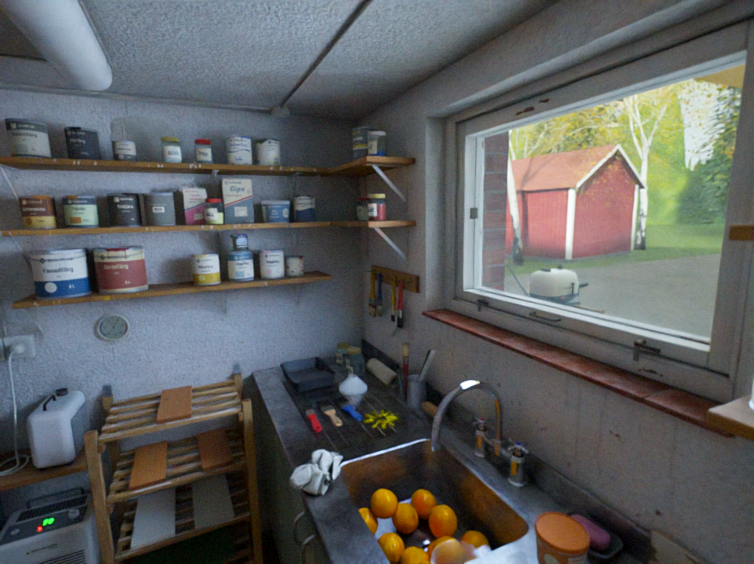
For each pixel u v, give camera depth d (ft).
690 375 2.727
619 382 2.919
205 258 5.482
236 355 6.383
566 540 2.700
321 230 6.680
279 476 5.311
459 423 4.677
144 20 3.212
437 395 5.062
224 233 6.053
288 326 6.674
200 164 5.174
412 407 5.122
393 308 5.804
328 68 4.309
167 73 4.365
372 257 6.623
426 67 4.347
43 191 5.095
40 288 4.758
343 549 2.985
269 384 5.961
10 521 5.177
